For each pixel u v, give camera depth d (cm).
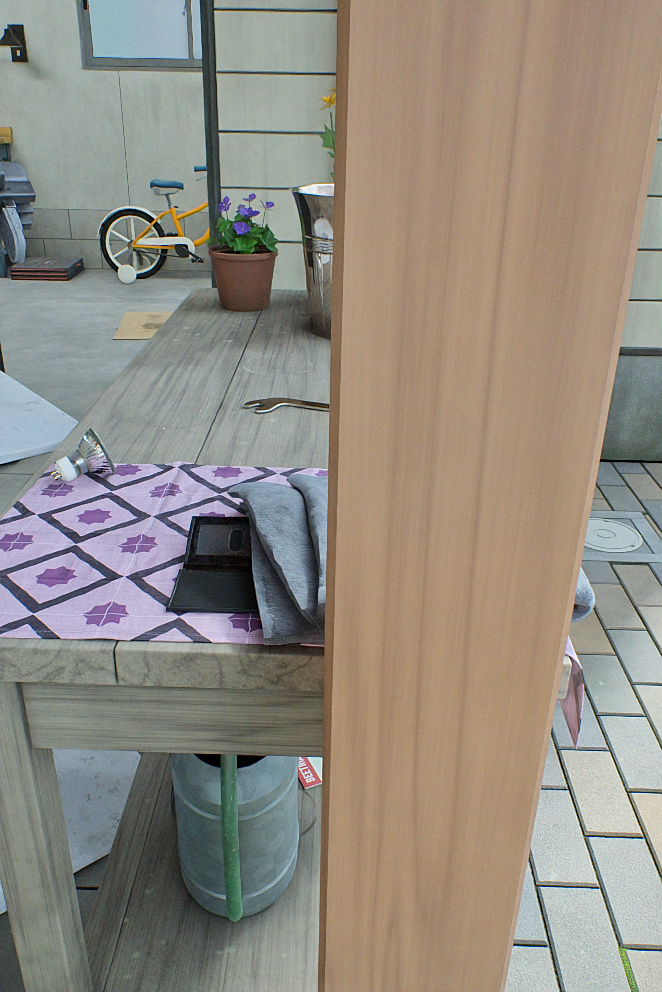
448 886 41.5
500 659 35.2
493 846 40.2
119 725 61.5
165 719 61.2
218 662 54.6
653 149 26.6
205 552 64.7
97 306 472.9
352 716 36.9
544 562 33.1
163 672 55.1
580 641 182.5
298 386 106.2
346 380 30.0
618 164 26.5
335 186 27.4
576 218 27.3
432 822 39.6
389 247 27.8
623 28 24.8
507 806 39.0
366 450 31.1
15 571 63.1
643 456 275.9
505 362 29.5
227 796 76.3
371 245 27.8
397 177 26.9
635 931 118.2
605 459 276.9
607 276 28.1
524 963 113.5
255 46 225.7
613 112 25.8
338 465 31.5
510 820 39.4
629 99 25.7
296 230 246.8
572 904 121.9
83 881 124.2
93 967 86.7
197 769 85.9
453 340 29.2
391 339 29.2
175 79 525.5
